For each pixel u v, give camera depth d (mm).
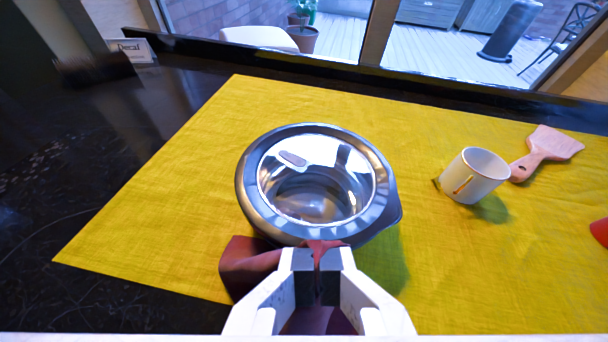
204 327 187
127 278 206
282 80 512
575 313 217
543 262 252
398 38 3850
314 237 174
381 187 217
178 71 501
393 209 199
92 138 331
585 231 287
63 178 278
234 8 1883
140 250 225
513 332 202
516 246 263
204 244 235
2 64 627
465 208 296
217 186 288
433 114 460
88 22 583
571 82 632
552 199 322
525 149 403
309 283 81
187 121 378
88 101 395
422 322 202
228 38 985
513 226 283
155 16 713
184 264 219
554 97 477
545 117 497
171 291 203
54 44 559
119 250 223
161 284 205
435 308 211
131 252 223
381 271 231
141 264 216
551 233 281
